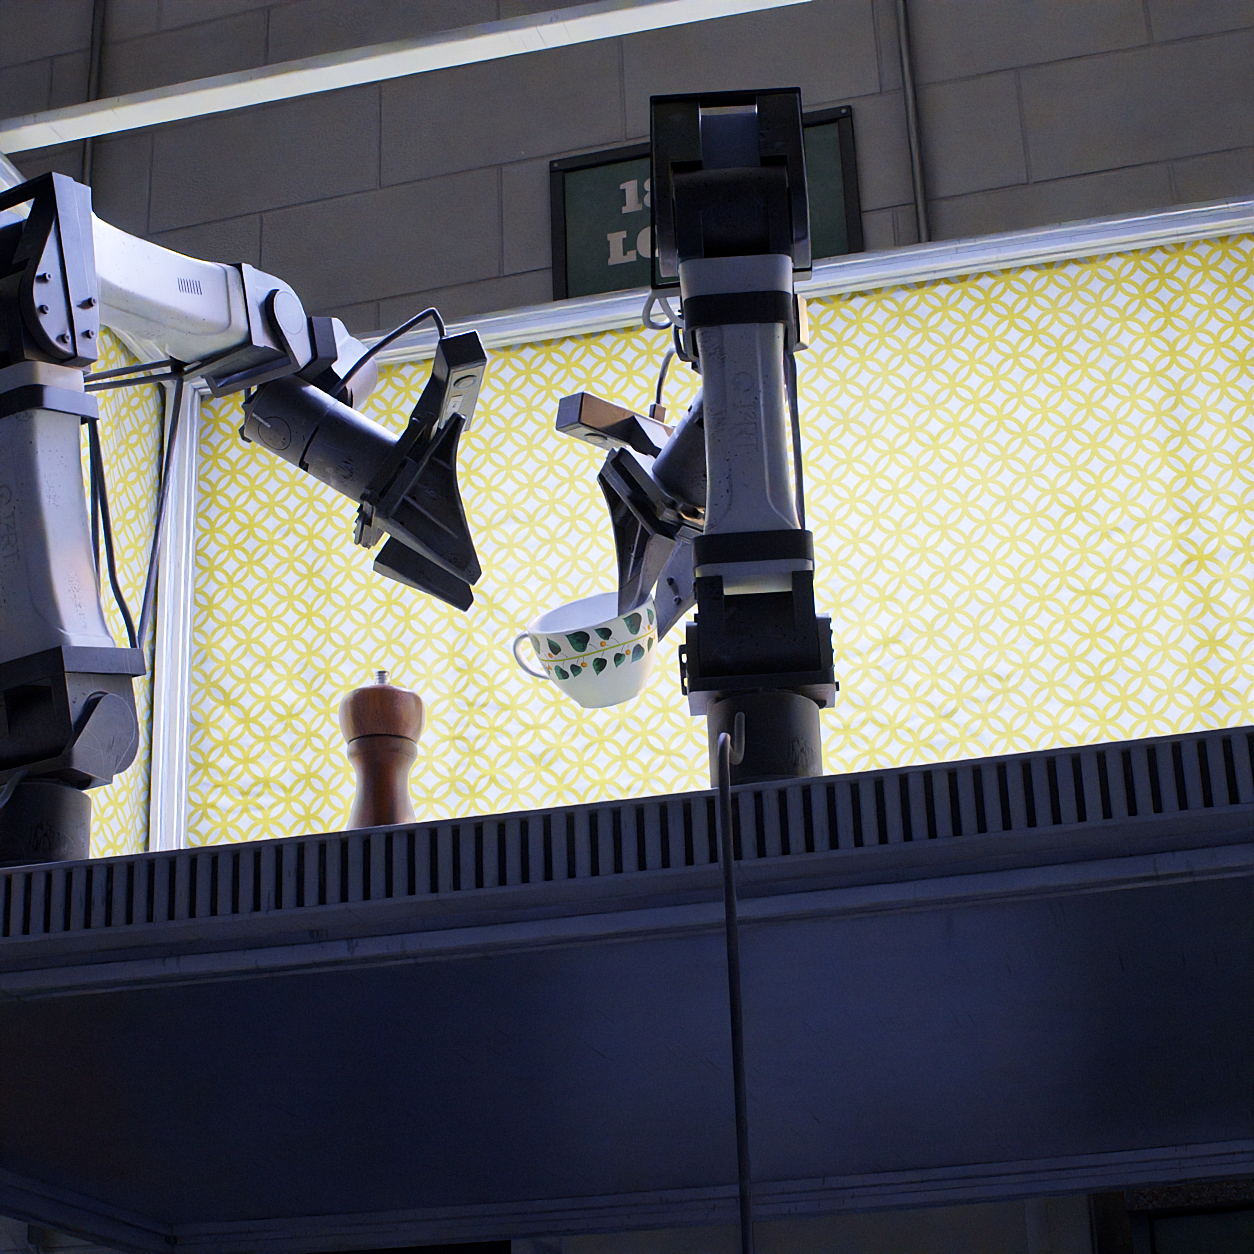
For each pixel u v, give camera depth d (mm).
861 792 1259
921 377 2582
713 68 3818
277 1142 2010
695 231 1448
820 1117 1989
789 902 1290
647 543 1734
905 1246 2468
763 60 3797
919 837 1243
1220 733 1221
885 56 3738
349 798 2574
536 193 3828
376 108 3974
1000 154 3623
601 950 1468
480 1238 2330
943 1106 1967
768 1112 1960
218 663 2668
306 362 1765
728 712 1358
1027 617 2459
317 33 4065
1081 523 2479
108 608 2578
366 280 3860
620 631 1727
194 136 4061
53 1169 2104
